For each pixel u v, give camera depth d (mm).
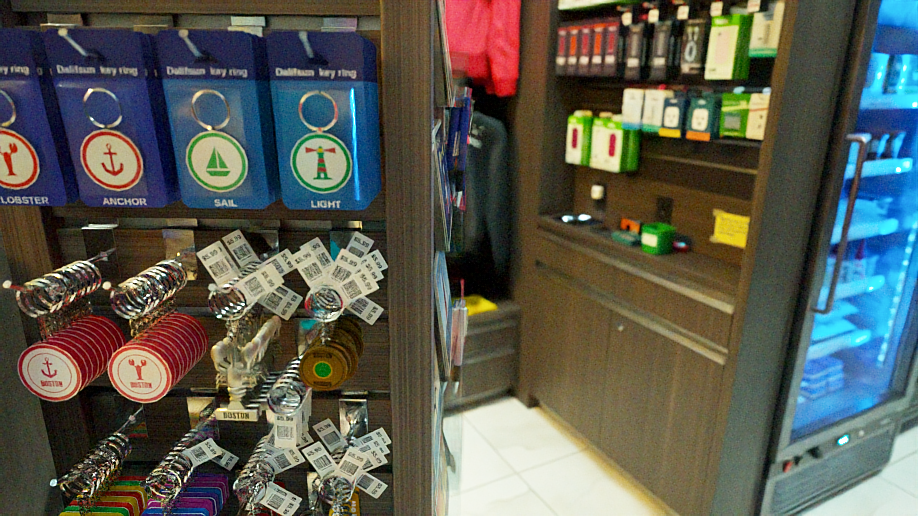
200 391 519
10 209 452
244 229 473
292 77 361
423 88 422
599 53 1991
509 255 2608
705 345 1720
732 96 1553
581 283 2202
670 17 1718
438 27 465
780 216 1525
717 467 1718
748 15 1522
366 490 476
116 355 410
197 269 476
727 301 1632
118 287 383
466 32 2217
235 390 417
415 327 478
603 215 2282
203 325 493
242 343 424
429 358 486
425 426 506
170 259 473
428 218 450
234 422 520
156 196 390
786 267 1599
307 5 417
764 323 1623
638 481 2035
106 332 451
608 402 2125
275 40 353
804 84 1426
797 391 1744
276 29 422
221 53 356
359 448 472
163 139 388
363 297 432
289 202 390
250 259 454
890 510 2047
